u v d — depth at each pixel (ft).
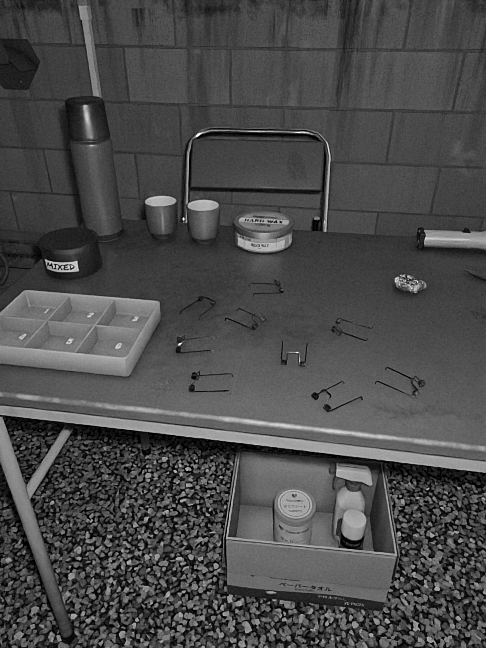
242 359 2.326
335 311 2.679
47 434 5.134
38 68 6.512
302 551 3.348
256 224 3.301
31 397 2.116
